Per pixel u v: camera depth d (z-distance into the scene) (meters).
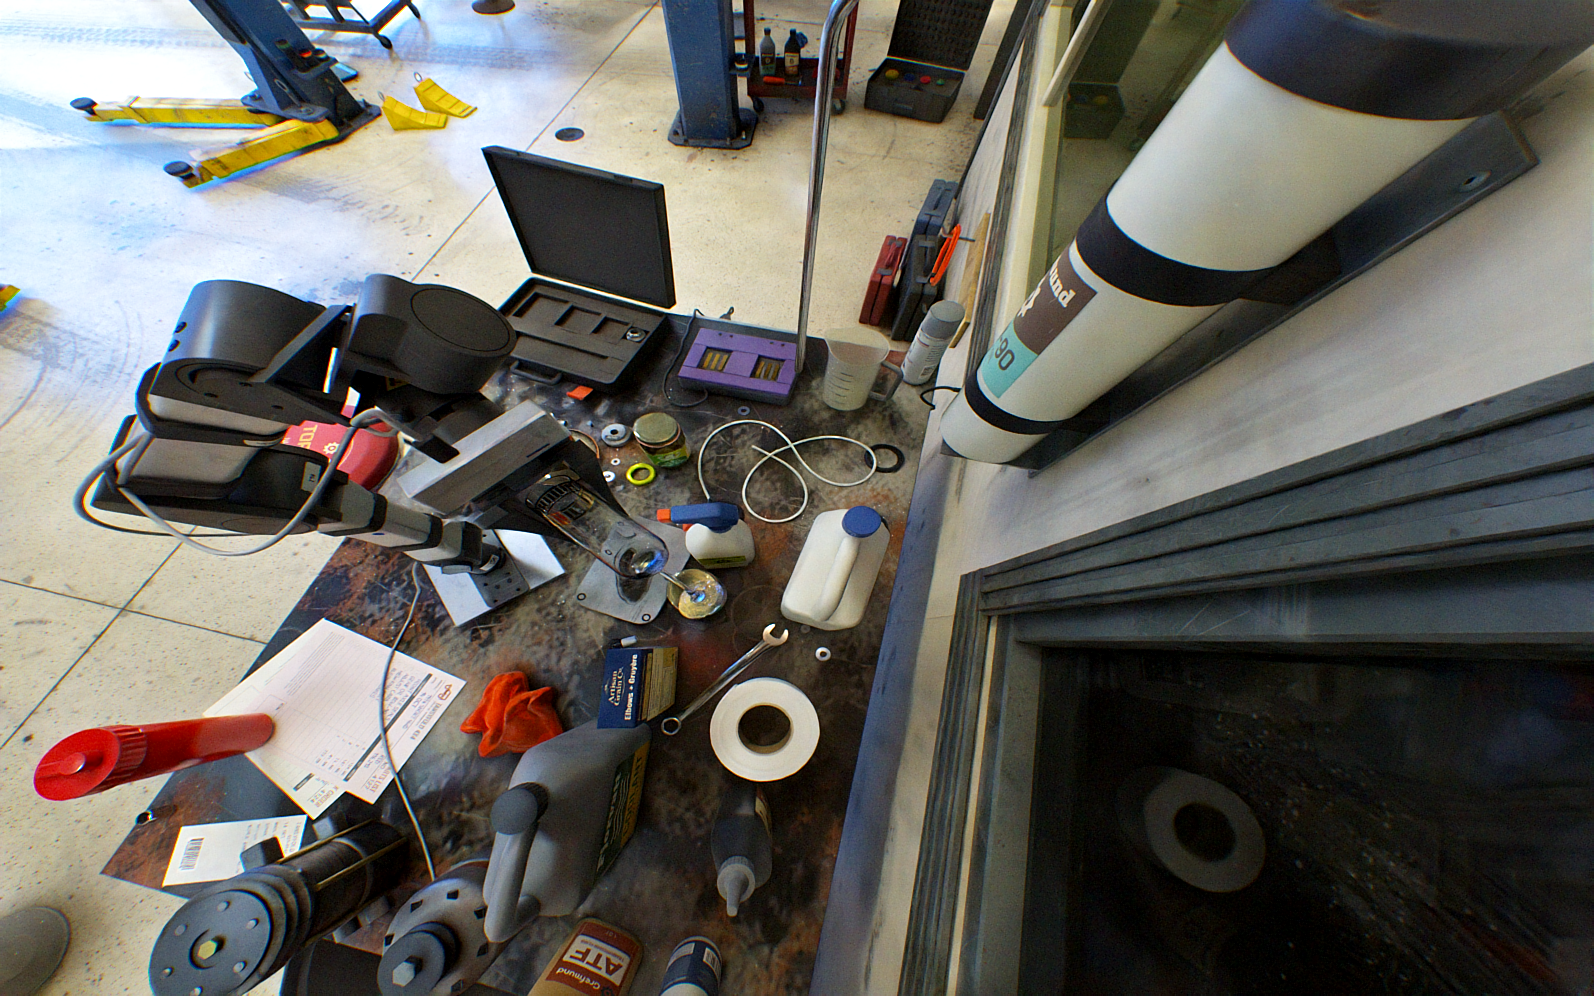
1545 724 0.786
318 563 1.666
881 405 0.929
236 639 1.557
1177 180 0.250
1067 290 0.339
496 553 0.750
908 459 0.879
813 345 0.990
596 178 0.777
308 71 2.442
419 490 0.238
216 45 3.097
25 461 1.821
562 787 0.453
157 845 0.626
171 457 0.313
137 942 1.240
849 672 0.724
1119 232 0.287
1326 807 1.387
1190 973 1.231
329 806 0.646
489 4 3.309
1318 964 1.241
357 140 2.687
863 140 2.735
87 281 2.214
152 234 2.350
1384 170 0.216
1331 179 0.220
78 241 2.325
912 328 2.016
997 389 0.454
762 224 2.426
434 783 0.658
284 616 1.589
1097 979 1.224
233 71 2.970
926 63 2.805
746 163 2.635
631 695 0.518
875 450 0.887
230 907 0.464
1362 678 1.043
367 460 1.072
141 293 2.187
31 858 1.311
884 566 0.793
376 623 0.747
